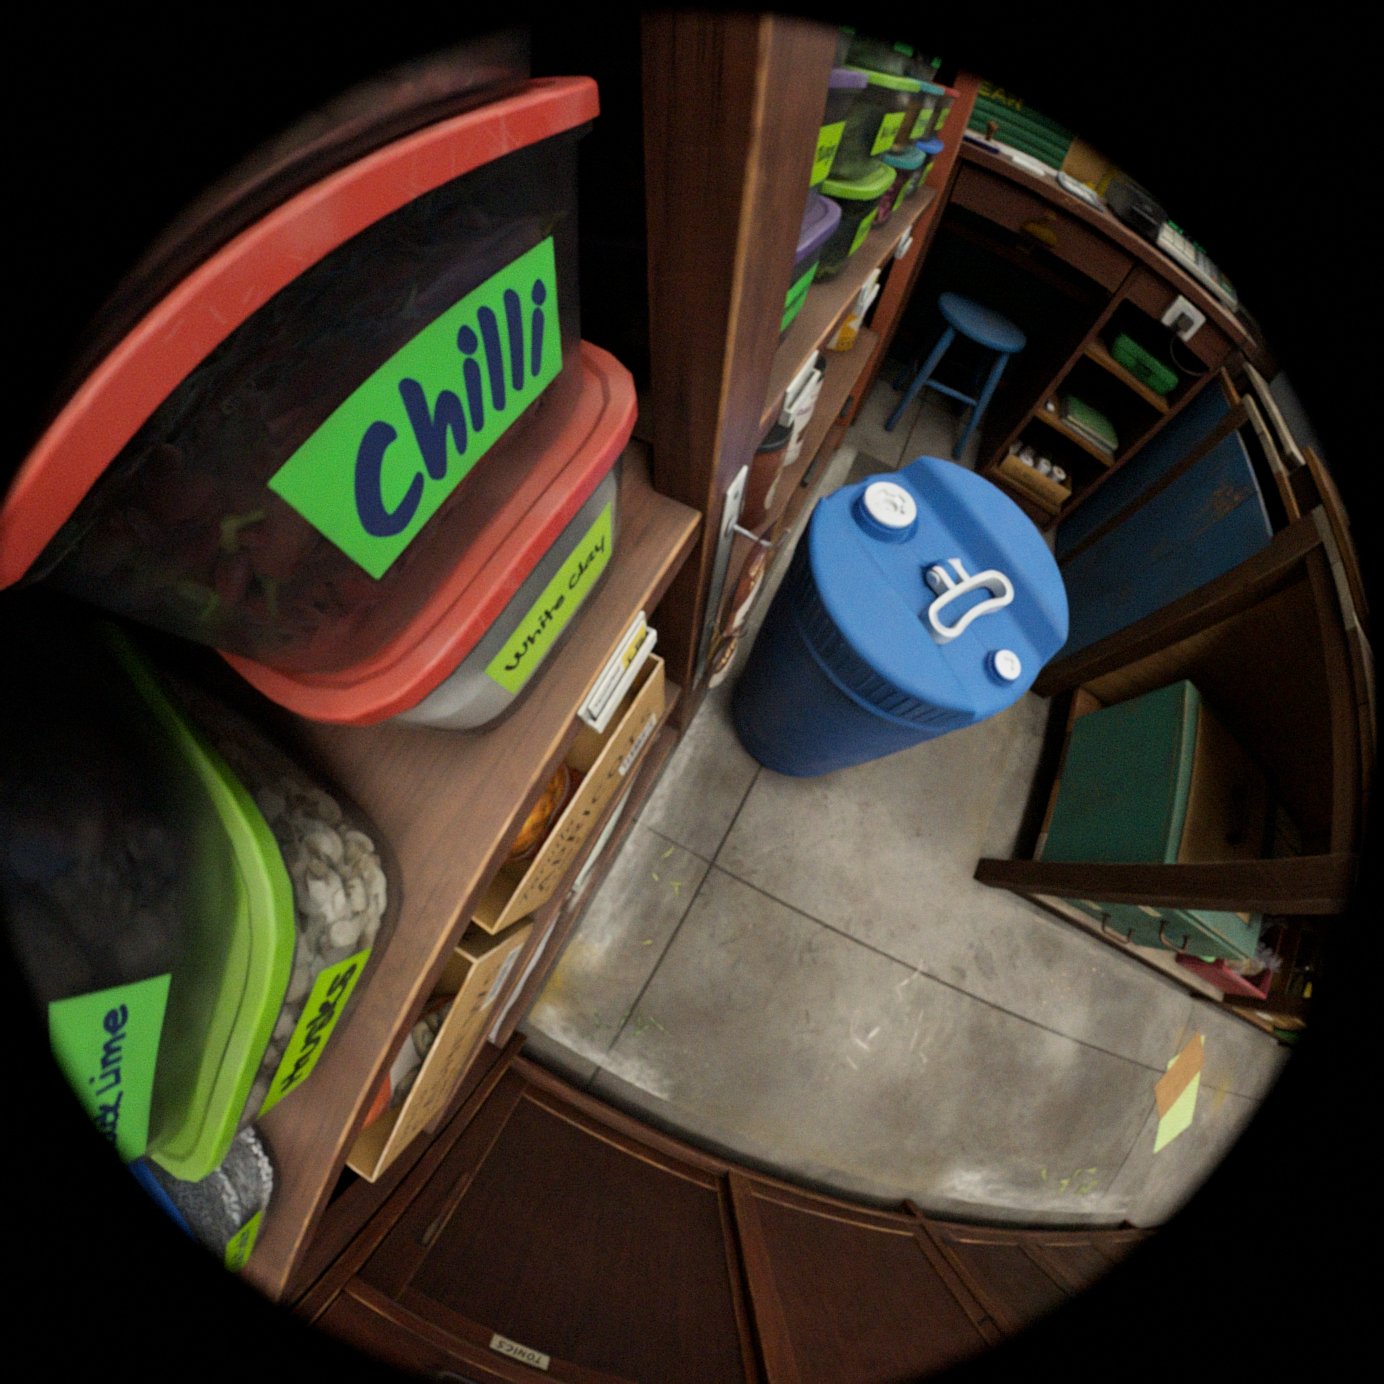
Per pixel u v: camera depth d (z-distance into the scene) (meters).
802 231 0.218
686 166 0.101
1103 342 0.723
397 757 0.243
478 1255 0.348
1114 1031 0.855
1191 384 0.578
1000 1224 0.715
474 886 0.228
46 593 0.124
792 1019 0.910
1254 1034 0.766
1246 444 0.481
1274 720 0.569
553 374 0.130
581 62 0.096
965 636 0.465
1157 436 0.779
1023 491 1.181
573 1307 0.321
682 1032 0.905
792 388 0.323
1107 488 0.997
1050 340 0.913
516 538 0.148
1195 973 0.743
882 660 0.418
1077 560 1.073
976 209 0.581
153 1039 0.074
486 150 0.051
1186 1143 0.689
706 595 0.421
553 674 0.256
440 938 0.219
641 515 0.284
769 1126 0.844
